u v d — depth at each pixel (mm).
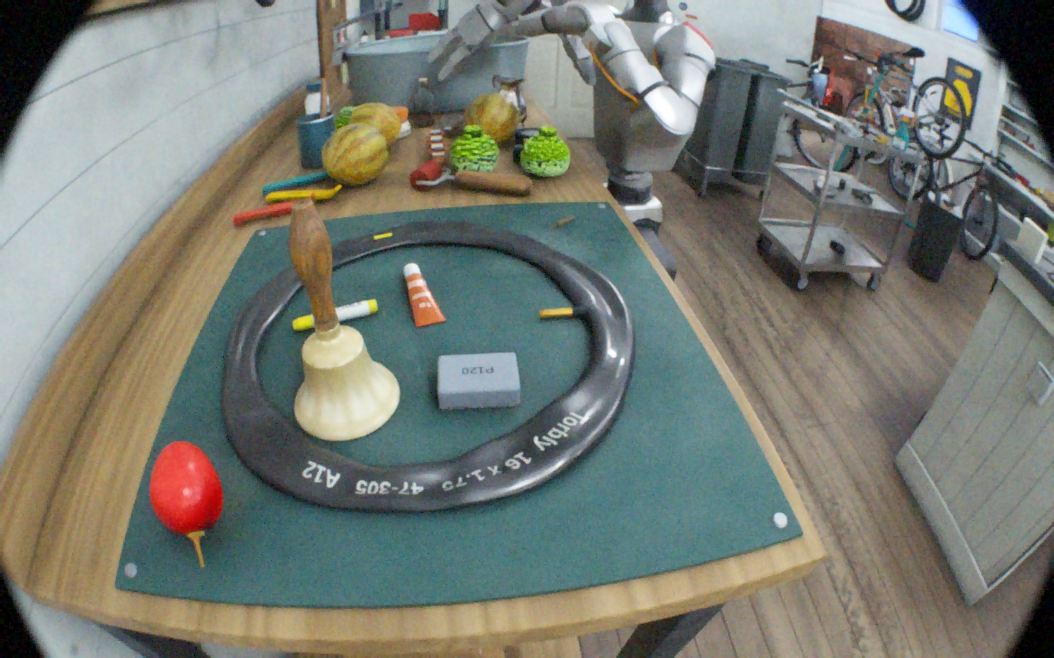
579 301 464
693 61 608
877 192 2111
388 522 296
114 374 383
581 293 468
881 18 3621
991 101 2569
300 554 273
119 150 407
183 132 566
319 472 307
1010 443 889
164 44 452
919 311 2161
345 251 520
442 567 276
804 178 2097
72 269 345
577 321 450
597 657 1011
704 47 633
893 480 1360
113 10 295
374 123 733
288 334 427
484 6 750
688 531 296
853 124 1978
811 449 1472
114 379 378
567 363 409
